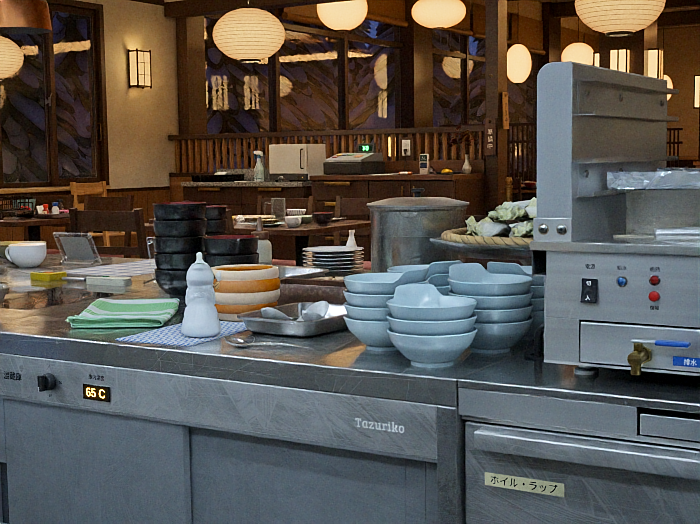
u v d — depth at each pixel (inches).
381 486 62.18
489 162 315.37
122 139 358.27
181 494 69.12
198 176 348.71
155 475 70.14
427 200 87.25
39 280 108.98
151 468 70.27
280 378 63.98
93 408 72.27
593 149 59.52
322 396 62.53
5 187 321.64
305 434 63.40
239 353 66.46
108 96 351.97
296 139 350.40
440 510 59.15
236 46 232.28
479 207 313.68
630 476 53.93
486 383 57.02
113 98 353.96
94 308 82.55
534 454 55.06
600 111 57.48
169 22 375.84
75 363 72.74
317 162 333.63
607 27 192.58
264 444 66.31
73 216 220.65
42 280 108.94
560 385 55.94
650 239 57.70
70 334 74.68
